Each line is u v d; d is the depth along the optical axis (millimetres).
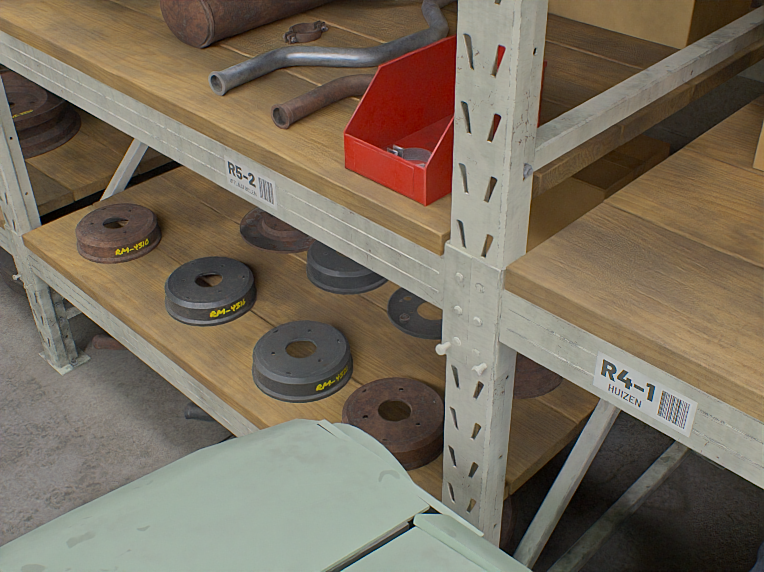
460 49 950
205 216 2288
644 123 1370
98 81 1584
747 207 1137
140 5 1790
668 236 1087
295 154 1271
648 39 1592
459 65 961
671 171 1215
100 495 2138
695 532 2023
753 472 917
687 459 2200
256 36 1642
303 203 1287
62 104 2604
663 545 1996
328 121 1354
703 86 1468
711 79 1480
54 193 2395
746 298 985
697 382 914
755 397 871
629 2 1586
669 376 942
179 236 2215
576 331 1011
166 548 888
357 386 1767
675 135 2199
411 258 1165
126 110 1554
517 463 1598
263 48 1595
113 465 2215
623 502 1885
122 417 2350
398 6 1759
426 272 1157
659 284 1008
